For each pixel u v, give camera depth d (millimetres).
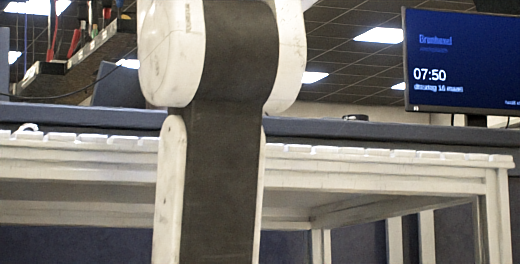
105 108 2897
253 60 1685
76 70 6563
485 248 2259
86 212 2706
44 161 1951
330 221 2824
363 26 13961
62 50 14803
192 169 1697
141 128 2926
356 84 17144
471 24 3873
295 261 3044
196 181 1700
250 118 1728
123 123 2906
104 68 3659
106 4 6196
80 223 2685
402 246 3158
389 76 16664
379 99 18257
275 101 1733
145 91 1731
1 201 2624
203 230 1708
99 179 1971
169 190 1720
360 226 3128
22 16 13235
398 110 18782
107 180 1976
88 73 6642
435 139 3227
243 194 1729
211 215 1712
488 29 3892
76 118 2864
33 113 2827
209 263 1714
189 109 1697
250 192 1733
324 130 3106
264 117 3049
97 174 1971
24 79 6952
